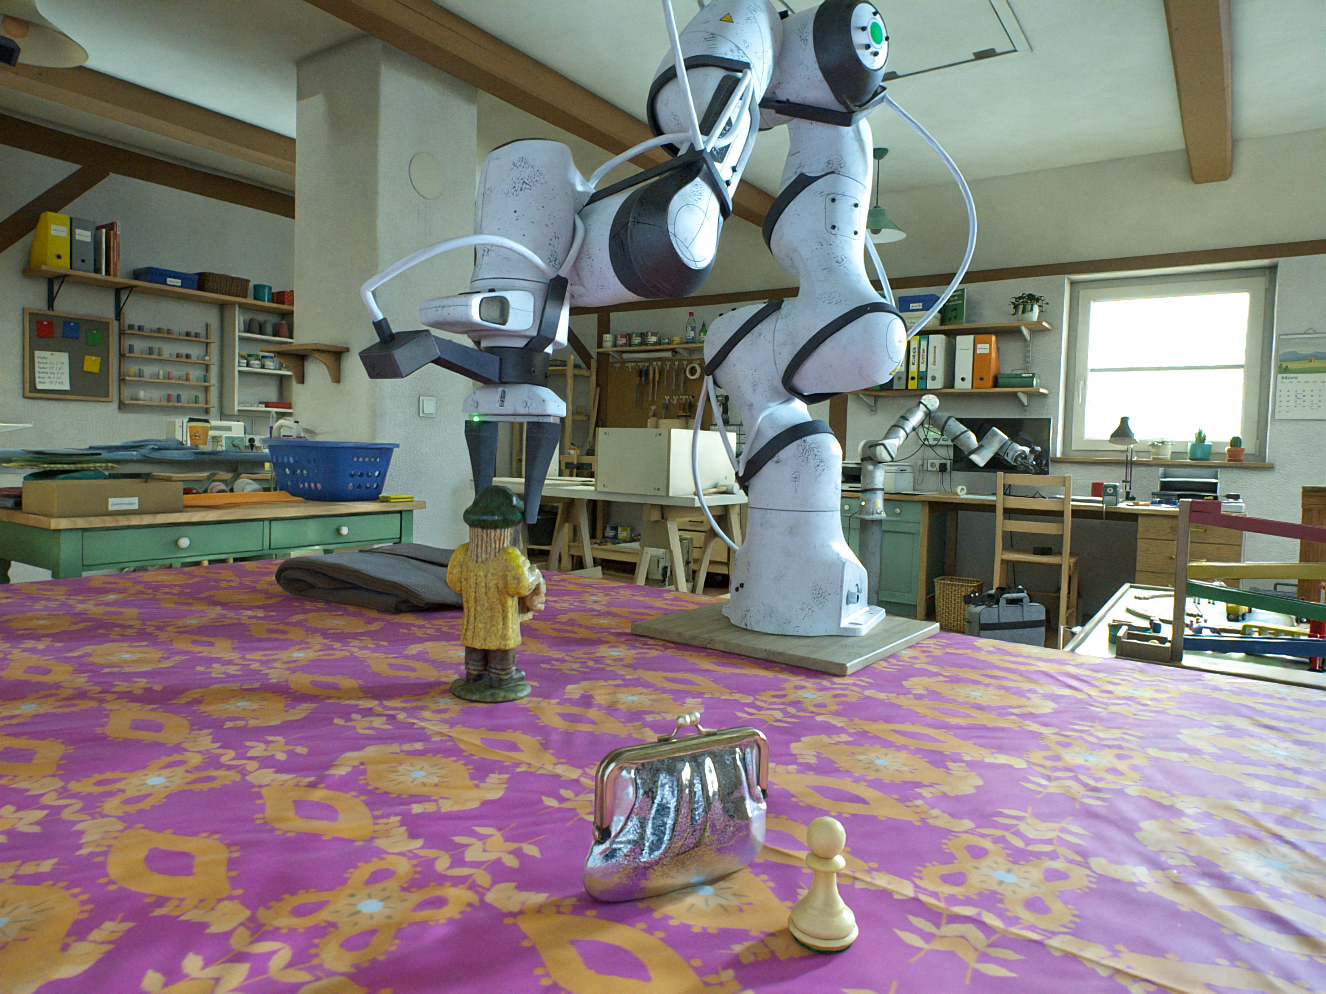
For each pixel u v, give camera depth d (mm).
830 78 927
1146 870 458
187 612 1045
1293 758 640
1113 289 4929
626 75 3508
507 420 751
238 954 361
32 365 4211
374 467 2911
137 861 436
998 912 412
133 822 480
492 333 716
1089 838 495
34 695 703
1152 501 4249
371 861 443
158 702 694
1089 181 4462
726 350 1012
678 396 6410
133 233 4573
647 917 398
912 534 4985
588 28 3122
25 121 4148
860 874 445
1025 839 491
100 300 4457
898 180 4754
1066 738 671
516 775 564
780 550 969
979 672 867
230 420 5060
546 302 714
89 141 4379
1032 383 4815
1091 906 420
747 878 437
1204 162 3942
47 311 4249
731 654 912
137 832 468
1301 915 417
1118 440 4458
